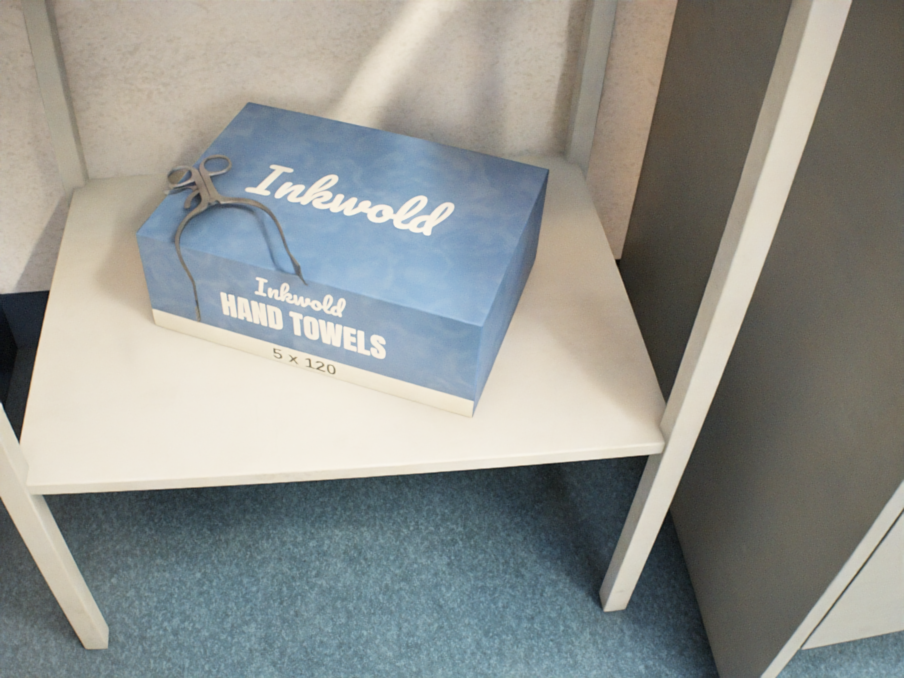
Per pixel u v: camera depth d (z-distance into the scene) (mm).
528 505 1103
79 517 1051
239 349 840
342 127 888
